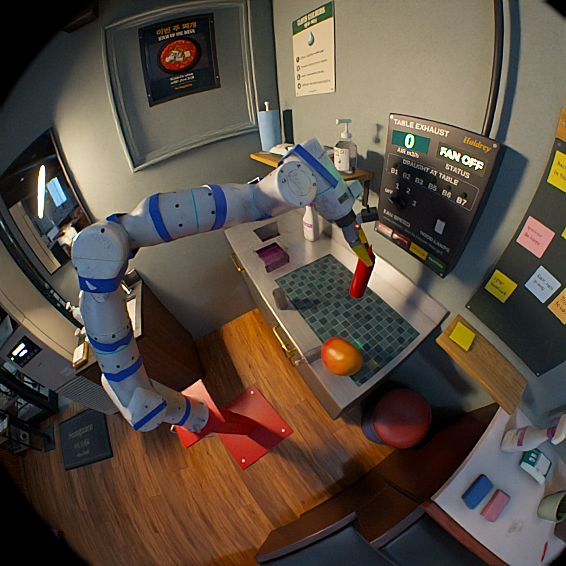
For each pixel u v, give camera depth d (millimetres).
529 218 294
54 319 557
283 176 349
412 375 1026
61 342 563
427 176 424
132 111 470
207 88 606
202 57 474
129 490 617
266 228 1224
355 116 572
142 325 804
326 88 574
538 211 268
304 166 375
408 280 750
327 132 727
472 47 163
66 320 669
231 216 399
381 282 865
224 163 950
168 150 711
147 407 318
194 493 777
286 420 1223
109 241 205
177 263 1142
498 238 397
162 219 302
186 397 579
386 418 844
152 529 435
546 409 334
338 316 755
